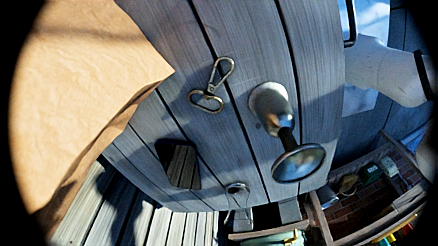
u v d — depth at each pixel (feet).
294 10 0.357
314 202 2.636
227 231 3.222
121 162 0.864
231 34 0.427
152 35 0.416
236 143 0.708
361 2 0.598
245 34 0.425
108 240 0.723
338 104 0.563
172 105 0.590
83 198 0.706
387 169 2.297
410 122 2.721
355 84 0.908
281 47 0.444
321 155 0.282
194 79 0.524
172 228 1.597
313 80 0.507
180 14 0.380
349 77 0.928
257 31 0.416
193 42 0.442
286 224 2.292
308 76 0.499
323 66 0.467
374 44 0.579
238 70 0.503
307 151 0.300
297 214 2.363
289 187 0.993
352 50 0.761
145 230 1.179
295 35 0.411
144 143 0.740
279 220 3.853
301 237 2.127
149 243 1.119
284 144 0.350
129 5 0.333
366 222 2.189
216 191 1.003
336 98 0.546
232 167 0.821
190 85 0.538
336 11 0.327
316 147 0.247
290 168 0.331
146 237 1.157
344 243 1.566
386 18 0.598
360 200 2.899
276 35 0.419
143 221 1.221
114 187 1.074
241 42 0.442
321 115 0.604
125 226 0.982
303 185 0.992
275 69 0.494
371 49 0.595
